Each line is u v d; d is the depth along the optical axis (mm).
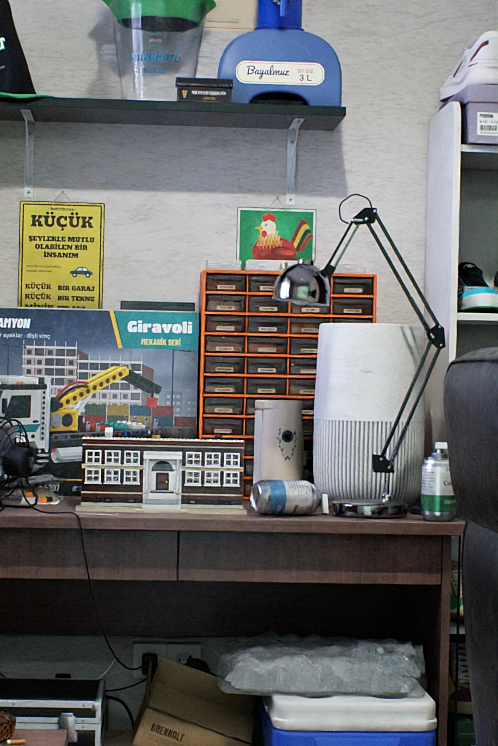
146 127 4034
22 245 4011
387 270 4072
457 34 4081
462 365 1739
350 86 4065
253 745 4054
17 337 3884
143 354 3903
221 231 4046
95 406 3896
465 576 1791
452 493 3455
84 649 4028
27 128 3893
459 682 3845
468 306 3762
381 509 3483
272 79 3854
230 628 3998
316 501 3501
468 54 3818
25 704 3507
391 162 4072
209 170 4044
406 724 3394
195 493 3550
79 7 4023
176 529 3391
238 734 3618
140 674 3993
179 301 4040
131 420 3902
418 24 4075
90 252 4022
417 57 4075
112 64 4028
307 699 3415
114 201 4029
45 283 4015
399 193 4073
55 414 3890
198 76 4041
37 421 3888
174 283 4039
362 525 3415
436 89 4078
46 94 4018
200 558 3437
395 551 3462
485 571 1686
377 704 3396
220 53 4045
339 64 3864
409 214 4075
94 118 3944
